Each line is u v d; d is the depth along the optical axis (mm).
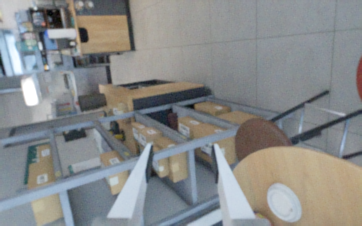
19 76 5768
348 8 1341
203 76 2670
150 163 179
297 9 1594
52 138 1609
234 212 127
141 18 3842
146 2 3570
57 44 3943
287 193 581
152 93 2268
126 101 2212
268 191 635
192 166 1410
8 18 5476
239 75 2180
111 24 4028
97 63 5877
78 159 2336
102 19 3944
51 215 1156
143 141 1688
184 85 2586
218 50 2365
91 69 5882
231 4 2098
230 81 2301
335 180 480
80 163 2230
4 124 5779
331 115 1535
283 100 1825
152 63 3805
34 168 1281
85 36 4314
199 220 1439
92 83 5949
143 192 160
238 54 2141
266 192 653
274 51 1811
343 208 477
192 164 1407
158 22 3358
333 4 1402
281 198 594
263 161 640
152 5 3418
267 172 635
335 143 1547
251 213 127
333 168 479
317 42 1523
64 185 1029
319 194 516
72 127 1891
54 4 3889
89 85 5922
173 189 1691
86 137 2948
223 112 2153
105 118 2010
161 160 1378
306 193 544
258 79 1997
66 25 3836
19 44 3938
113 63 5809
